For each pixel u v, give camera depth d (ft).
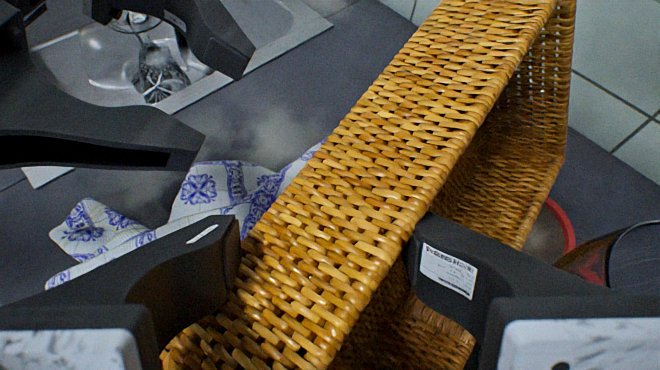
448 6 0.628
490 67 0.497
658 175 1.321
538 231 1.166
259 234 0.453
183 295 0.335
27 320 0.190
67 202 1.172
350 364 0.726
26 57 0.397
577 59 1.300
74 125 0.399
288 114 1.409
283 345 0.360
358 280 0.364
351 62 1.576
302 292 0.379
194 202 1.105
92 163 0.453
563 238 1.103
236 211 1.041
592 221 1.247
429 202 0.400
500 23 0.539
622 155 1.374
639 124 1.273
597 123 1.375
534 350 0.180
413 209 0.392
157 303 0.310
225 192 1.175
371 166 0.453
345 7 1.772
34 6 0.480
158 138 0.446
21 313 0.195
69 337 0.179
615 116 1.315
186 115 1.378
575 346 0.180
